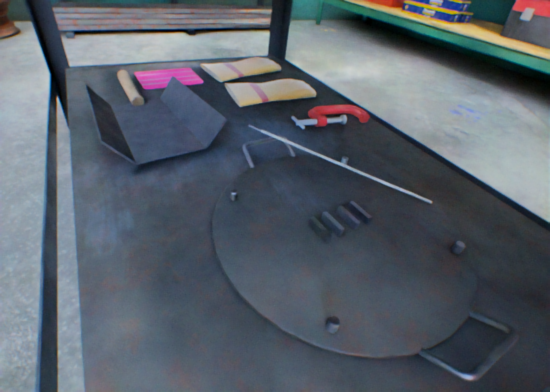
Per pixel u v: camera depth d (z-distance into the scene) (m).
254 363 0.298
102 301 0.333
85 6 1.810
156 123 0.627
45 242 0.396
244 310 0.339
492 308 0.369
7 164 0.820
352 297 0.356
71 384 0.445
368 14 2.165
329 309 0.342
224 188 0.500
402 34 2.659
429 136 1.172
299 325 0.324
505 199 0.568
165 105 0.704
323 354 0.310
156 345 0.303
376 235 0.438
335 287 0.365
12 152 0.863
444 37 1.740
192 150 0.549
